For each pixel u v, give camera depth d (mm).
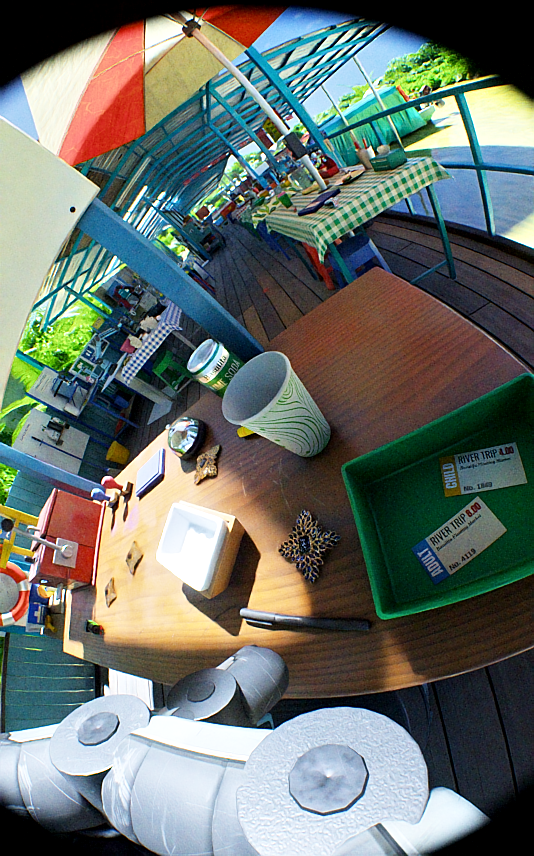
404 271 1405
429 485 188
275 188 2353
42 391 2712
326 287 1910
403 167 669
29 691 1129
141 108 826
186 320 4393
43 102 296
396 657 146
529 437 142
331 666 172
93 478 2931
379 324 300
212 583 251
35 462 566
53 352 8643
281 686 70
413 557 173
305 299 2032
